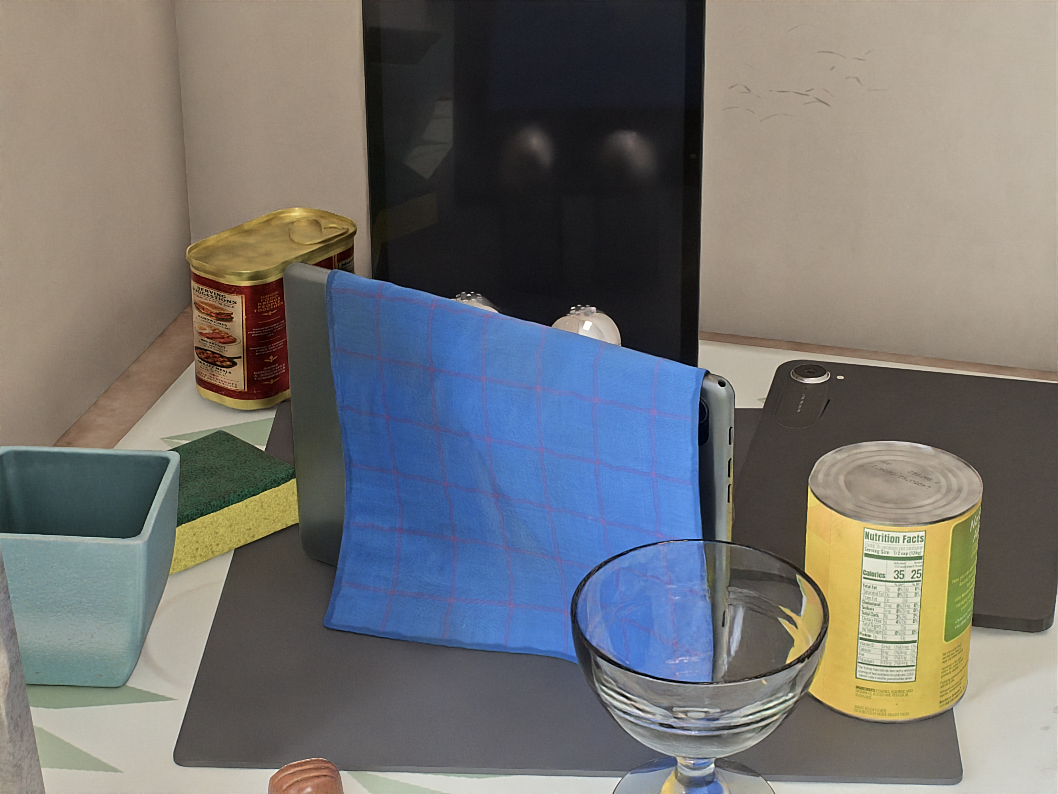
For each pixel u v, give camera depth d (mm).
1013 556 1301
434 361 1209
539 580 1233
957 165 1484
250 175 1615
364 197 1599
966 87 1463
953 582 1162
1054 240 1487
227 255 1455
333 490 1288
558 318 1340
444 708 1199
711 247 1549
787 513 1341
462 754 1166
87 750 1177
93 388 1533
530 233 1460
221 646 1247
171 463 1229
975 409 1442
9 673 1027
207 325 1452
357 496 1271
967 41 1452
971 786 1148
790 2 1471
